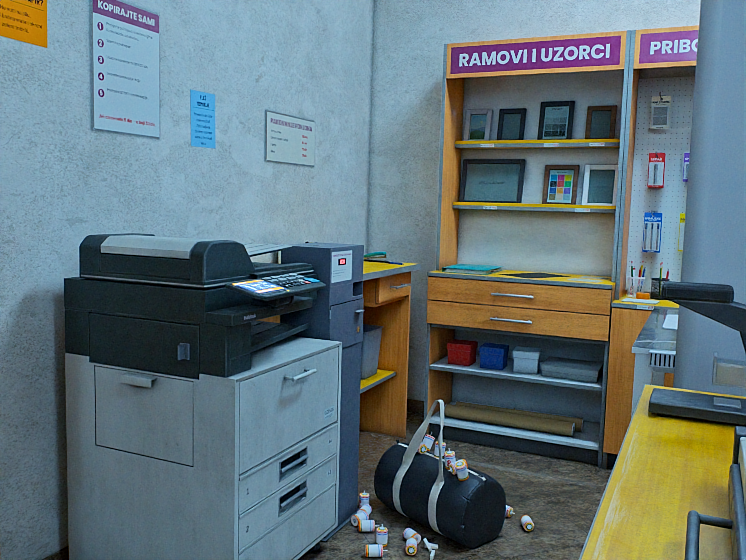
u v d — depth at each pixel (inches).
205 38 107.58
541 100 144.11
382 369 144.71
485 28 148.21
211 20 108.56
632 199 137.56
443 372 151.15
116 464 81.64
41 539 86.38
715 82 51.58
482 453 135.98
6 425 80.90
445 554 96.22
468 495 96.68
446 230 146.76
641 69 135.72
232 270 78.97
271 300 78.52
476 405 146.03
